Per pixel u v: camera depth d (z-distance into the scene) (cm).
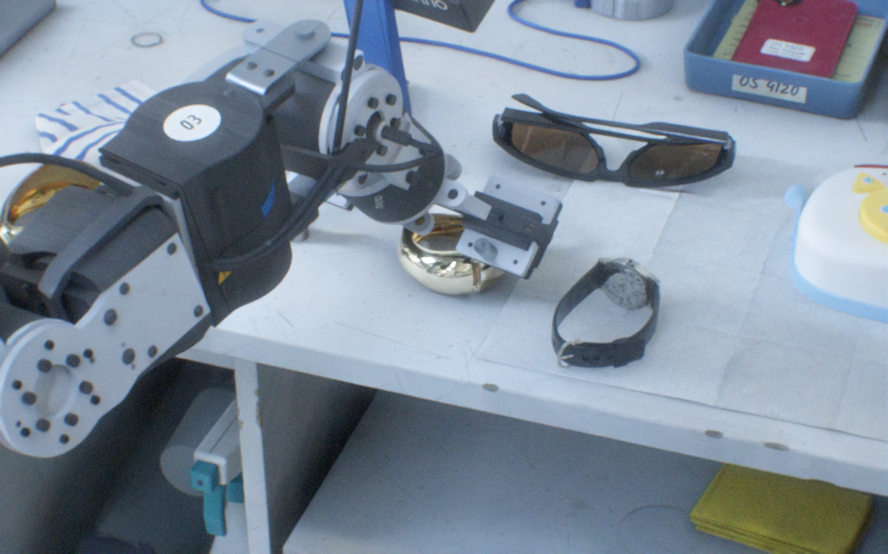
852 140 122.7
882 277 104.3
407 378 102.4
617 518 119.4
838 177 110.9
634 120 124.6
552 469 123.3
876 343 104.0
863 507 117.5
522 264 100.1
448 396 102.2
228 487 127.6
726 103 126.6
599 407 99.4
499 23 136.1
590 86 128.4
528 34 134.7
